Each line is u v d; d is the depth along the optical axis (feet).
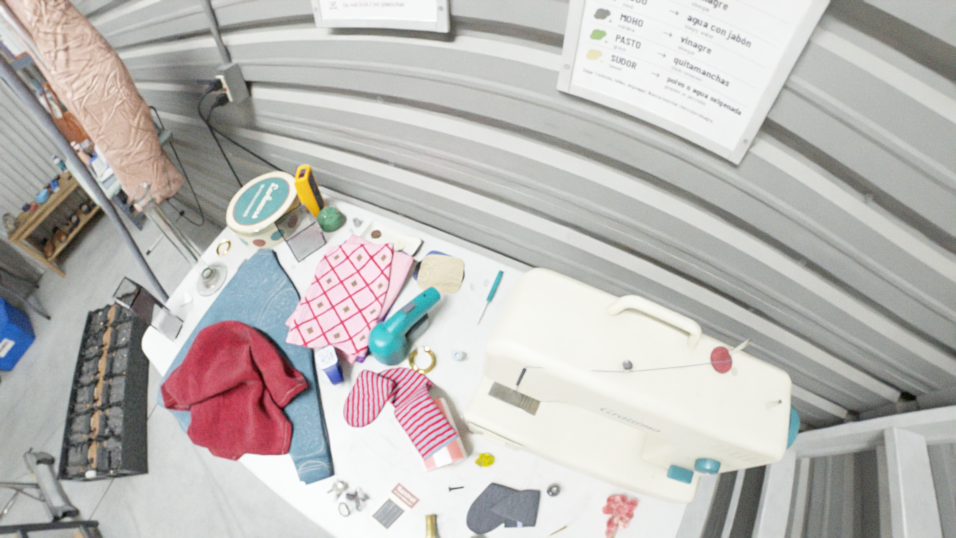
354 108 1.927
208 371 1.694
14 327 3.704
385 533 1.459
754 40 0.715
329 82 1.795
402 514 1.522
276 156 2.738
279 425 1.669
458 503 1.568
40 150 4.312
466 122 1.739
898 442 0.965
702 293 1.805
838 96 0.665
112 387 3.482
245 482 3.464
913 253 0.787
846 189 0.886
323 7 1.331
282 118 2.254
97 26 2.176
